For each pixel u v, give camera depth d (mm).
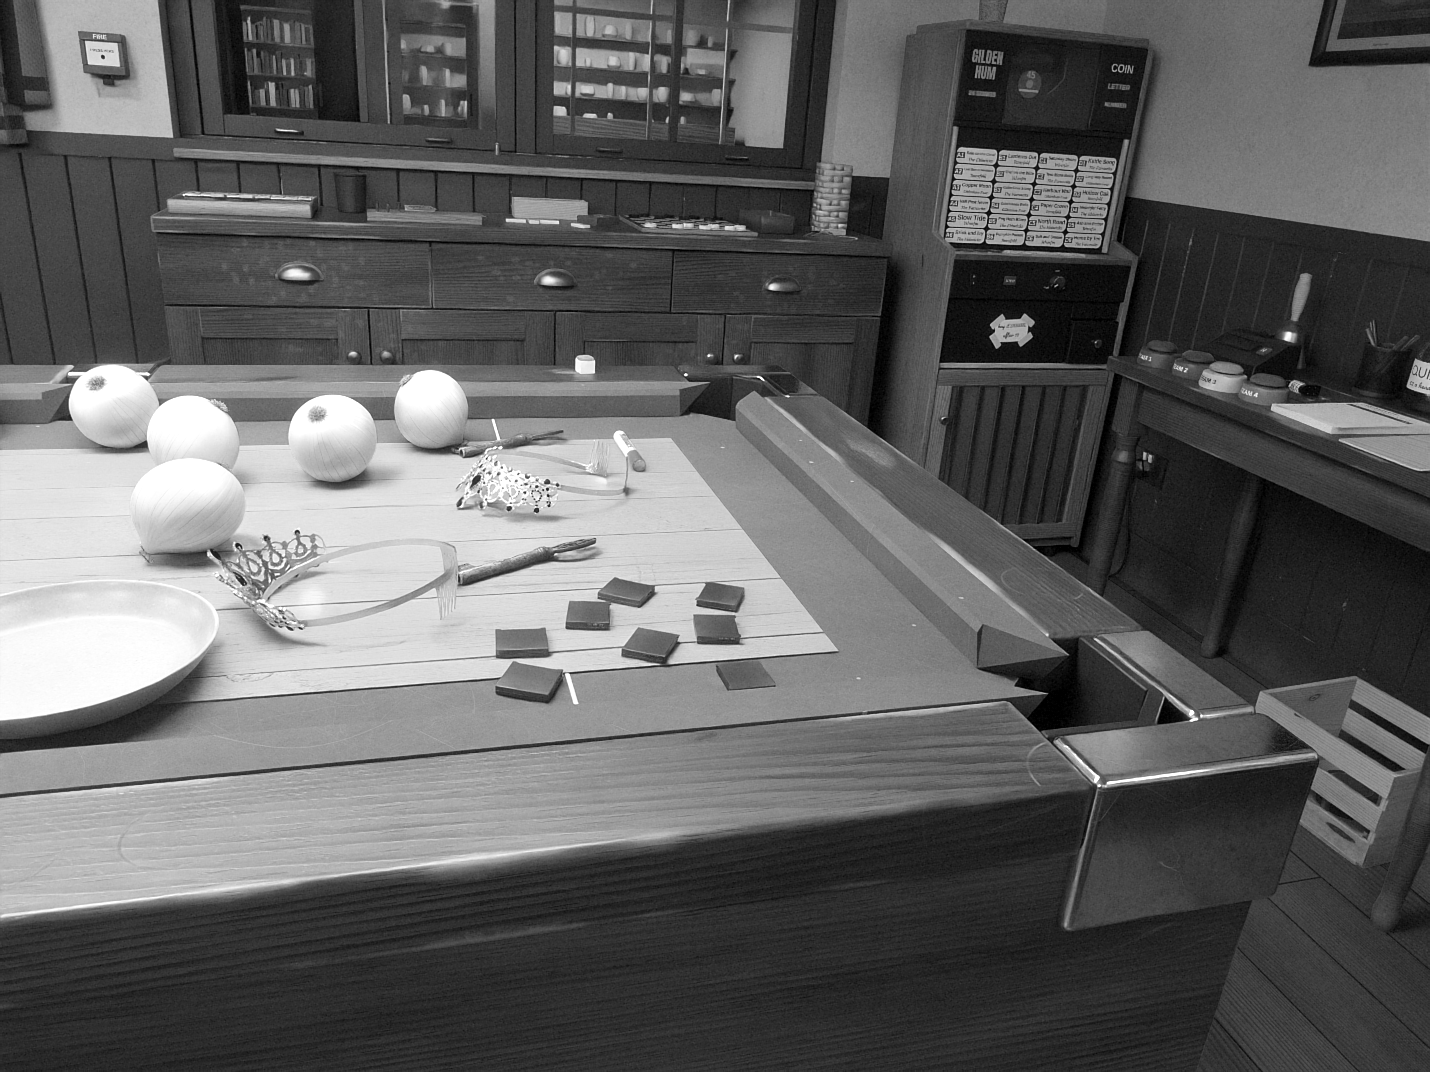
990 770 642
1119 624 849
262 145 2561
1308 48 2353
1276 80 2444
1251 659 2590
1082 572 3096
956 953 672
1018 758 656
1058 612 863
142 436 1184
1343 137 2276
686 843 565
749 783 613
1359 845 1881
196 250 2311
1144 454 2927
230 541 977
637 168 2825
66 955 488
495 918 548
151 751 602
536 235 2478
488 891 541
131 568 909
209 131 2612
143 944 497
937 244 2757
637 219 2741
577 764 619
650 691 780
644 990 610
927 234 2807
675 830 568
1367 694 2124
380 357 2477
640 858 560
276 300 2394
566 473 1220
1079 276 2828
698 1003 626
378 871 523
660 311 2650
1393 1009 1574
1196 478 2756
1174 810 662
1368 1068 1468
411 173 2683
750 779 616
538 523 1070
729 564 1006
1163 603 2890
